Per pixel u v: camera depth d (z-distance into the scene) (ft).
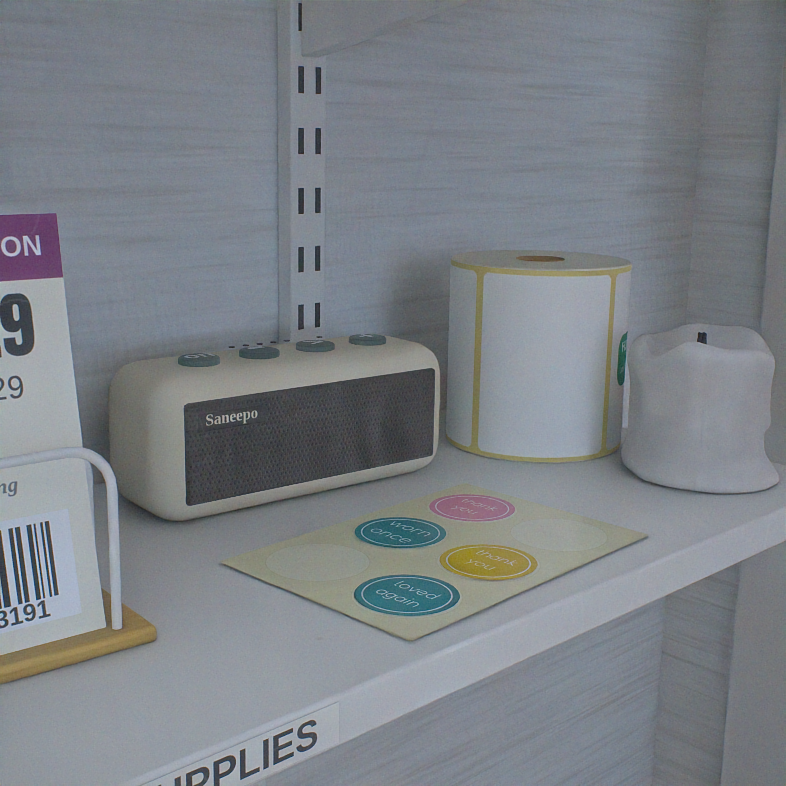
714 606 3.164
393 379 1.844
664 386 1.864
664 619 3.291
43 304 1.251
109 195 1.858
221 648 1.288
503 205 2.519
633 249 2.883
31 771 1.036
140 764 1.051
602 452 2.074
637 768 3.330
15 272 1.232
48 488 1.254
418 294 2.383
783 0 2.789
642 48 2.769
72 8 1.761
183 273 1.979
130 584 1.463
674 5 2.829
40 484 1.249
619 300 2.035
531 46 2.494
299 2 1.999
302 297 2.115
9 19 1.697
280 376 1.728
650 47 2.790
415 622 1.356
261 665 1.249
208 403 1.639
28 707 1.150
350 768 2.484
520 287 1.976
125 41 1.831
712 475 1.864
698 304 3.072
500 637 1.359
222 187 2.005
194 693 1.184
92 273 1.860
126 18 1.826
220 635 1.321
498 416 2.037
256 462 1.708
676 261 3.026
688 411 1.849
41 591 1.246
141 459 1.657
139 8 1.839
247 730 1.113
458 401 2.104
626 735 3.256
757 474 1.887
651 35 2.785
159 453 1.633
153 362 1.720
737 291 2.984
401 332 2.368
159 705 1.158
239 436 1.681
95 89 1.810
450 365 2.131
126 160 1.868
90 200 1.836
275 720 1.135
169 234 1.947
